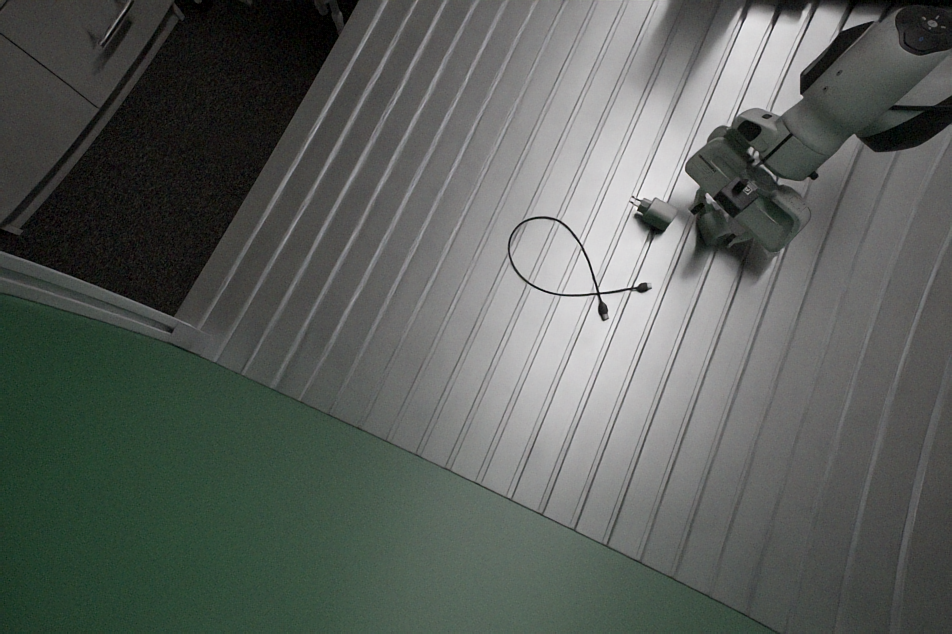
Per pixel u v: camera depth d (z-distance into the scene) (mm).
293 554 171
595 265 930
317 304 934
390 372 893
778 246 838
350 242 958
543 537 542
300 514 219
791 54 1030
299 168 984
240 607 124
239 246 951
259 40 1909
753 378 879
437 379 889
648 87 1022
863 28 752
